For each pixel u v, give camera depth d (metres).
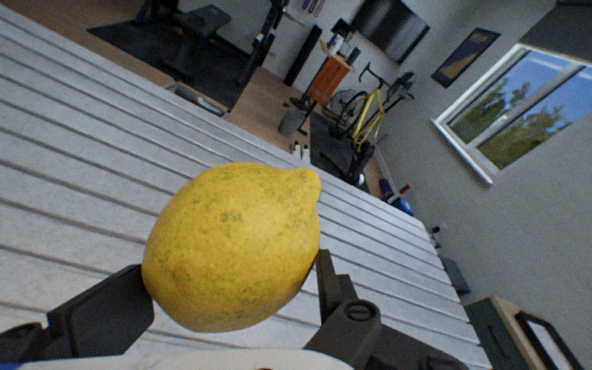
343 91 3.674
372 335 0.059
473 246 1.954
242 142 0.590
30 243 0.257
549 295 1.457
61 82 0.423
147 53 2.178
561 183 1.632
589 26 1.872
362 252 0.558
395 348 0.060
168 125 0.490
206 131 0.543
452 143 2.501
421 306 0.554
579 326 1.308
